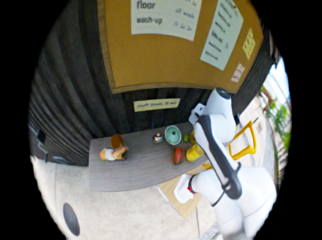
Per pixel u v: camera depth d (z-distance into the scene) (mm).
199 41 201
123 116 409
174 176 443
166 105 443
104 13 82
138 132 555
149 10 117
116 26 123
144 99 371
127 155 465
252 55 206
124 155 461
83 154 638
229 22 118
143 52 205
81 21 64
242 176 85
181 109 544
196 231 716
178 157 441
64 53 85
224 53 234
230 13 86
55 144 311
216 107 246
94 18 87
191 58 251
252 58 225
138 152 487
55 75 97
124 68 222
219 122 209
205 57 251
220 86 406
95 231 440
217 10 100
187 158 503
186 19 144
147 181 410
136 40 172
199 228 743
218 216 150
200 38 192
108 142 479
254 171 69
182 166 479
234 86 439
